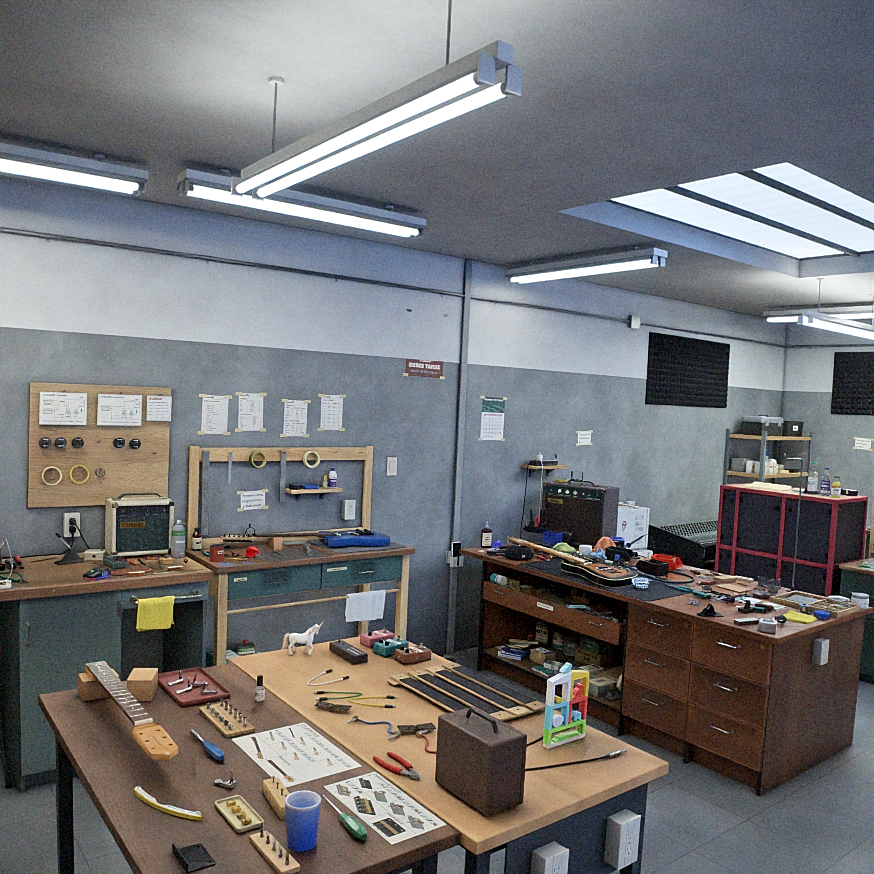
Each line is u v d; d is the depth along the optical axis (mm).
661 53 2021
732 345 7222
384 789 1761
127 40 2071
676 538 6187
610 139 2720
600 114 2487
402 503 5036
